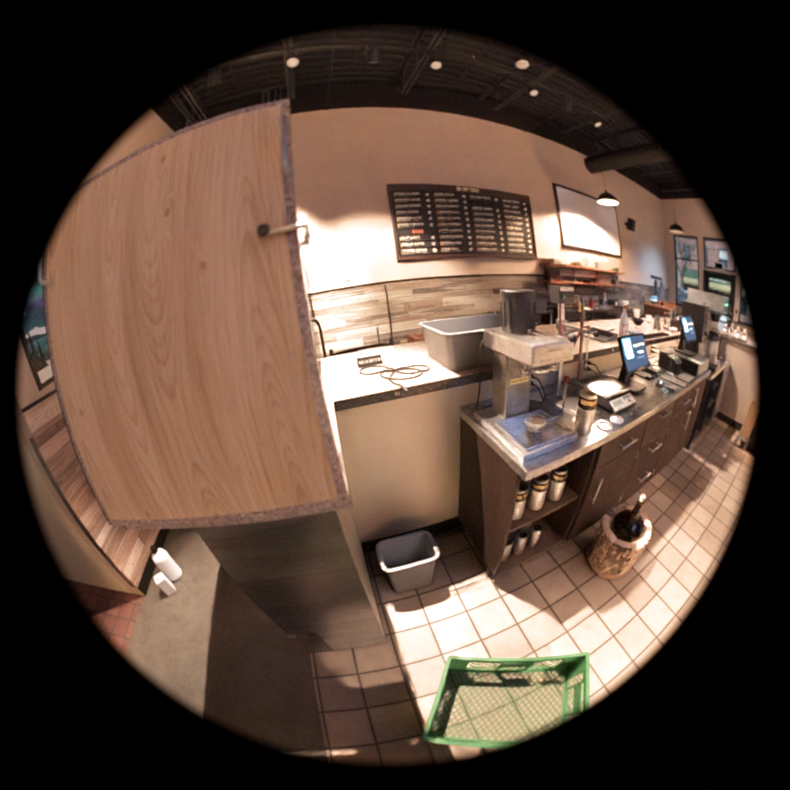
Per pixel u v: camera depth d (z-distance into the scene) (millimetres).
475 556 1492
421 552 1435
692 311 1425
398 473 1472
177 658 758
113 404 423
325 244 3334
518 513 1138
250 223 417
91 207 284
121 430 439
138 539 1312
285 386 506
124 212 325
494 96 2562
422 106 2701
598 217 3885
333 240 3337
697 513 1056
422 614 1186
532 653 817
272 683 777
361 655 978
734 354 1484
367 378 1348
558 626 906
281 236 438
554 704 516
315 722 598
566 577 1168
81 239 299
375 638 1000
